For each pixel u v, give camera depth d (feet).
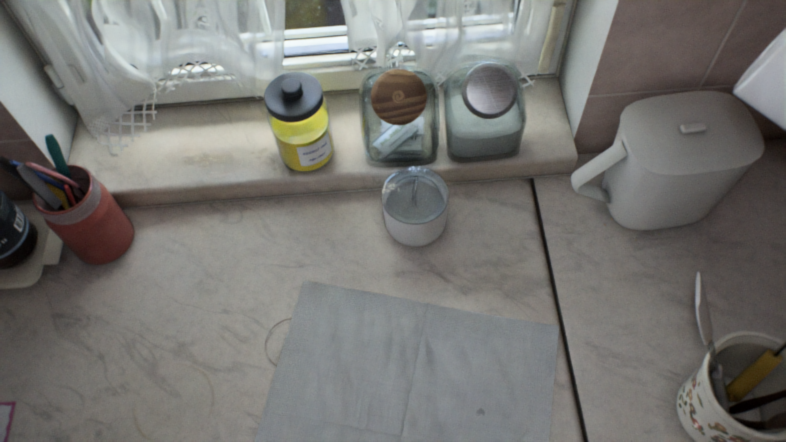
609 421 2.649
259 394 2.763
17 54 2.878
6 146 2.975
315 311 2.935
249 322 2.926
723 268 2.962
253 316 2.939
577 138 3.197
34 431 2.724
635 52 2.719
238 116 3.346
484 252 3.051
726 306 2.871
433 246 3.078
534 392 2.717
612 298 2.912
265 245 3.117
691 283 2.932
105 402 2.773
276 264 3.064
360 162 3.173
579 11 2.961
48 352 2.894
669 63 2.788
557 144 3.178
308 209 3.207
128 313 2.972
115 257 3.080
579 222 3.109
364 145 3.223
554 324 2.865
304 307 2.946
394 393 2.738
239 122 3.327
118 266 3.093
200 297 2.996
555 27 2.768
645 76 2.848
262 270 3.052
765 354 2.391
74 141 3.309
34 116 2.979
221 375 2.810
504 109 2.836
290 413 2.715
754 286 2.912
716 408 2.281
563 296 2.926
